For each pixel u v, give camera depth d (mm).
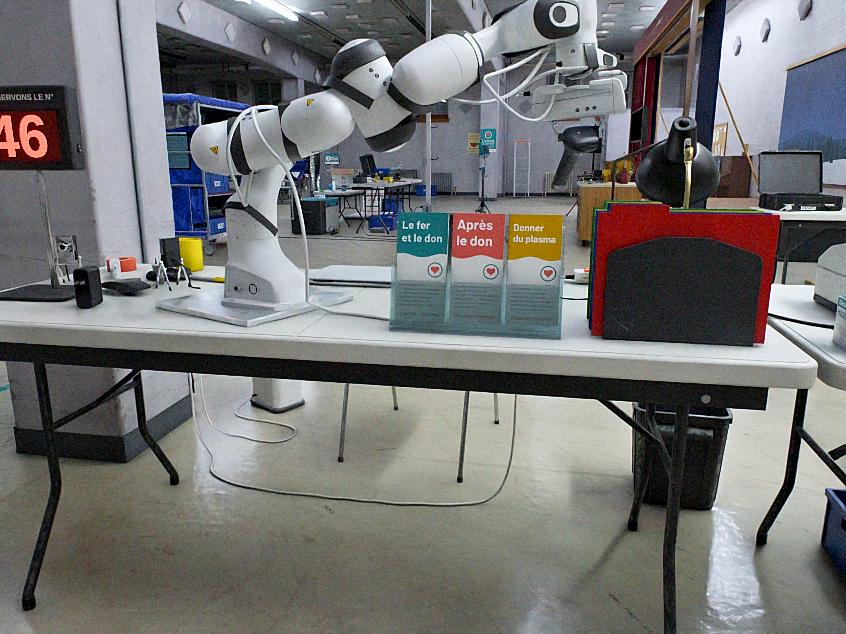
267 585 1647
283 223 11184
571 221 11581
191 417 2725
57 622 1514
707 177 1382
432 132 20171
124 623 1511
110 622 1514
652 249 1136
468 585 1647
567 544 1823
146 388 2419
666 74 18572
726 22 13864
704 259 1124
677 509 1335
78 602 1583
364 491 2115
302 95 17991
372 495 2090
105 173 2146
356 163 20841
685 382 1089
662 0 12727
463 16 10608
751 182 11652
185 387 2684
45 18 1992
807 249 6885
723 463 2312
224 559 1754
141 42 2303
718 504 2036
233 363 1275
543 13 1279
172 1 11750
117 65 2182
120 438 2293
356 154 20775
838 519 1729
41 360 1359
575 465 2297
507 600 1591
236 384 3127
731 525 1919
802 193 4535
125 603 1579
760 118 11301
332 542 1832
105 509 2005
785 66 10181
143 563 1736
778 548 1805
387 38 16517
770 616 1535
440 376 1200
